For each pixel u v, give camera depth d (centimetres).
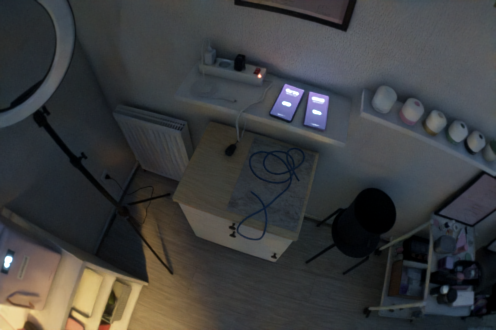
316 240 180.7
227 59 90.6
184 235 177.1
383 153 106.7
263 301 160.7
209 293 161.0
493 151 68.3
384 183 124.9
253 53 85.0
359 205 136.0
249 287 164.4
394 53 66.4
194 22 79.1
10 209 83.8
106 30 89.2
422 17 52.4
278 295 162.9
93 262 101.0
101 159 150.9
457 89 65.6
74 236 139.0
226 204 106.1
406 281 147.0
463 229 118.9
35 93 55.2
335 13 62.0
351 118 96.6
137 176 194.0
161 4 74.4
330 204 162.7
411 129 75.7
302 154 118.1
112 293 143.3
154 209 183.6
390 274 153.0
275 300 161.3
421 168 105.1
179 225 179.9
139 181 192.3
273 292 163.7
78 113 117.4
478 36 47.3
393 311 139.2
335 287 166.3
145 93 121.9
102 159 152.0
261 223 103.5
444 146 74.4
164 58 97.8
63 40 50.2
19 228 67.2
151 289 158.8
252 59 87.5
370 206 132.8
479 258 122.1
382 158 109.7
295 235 102.1
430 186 113.0
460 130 69.3
